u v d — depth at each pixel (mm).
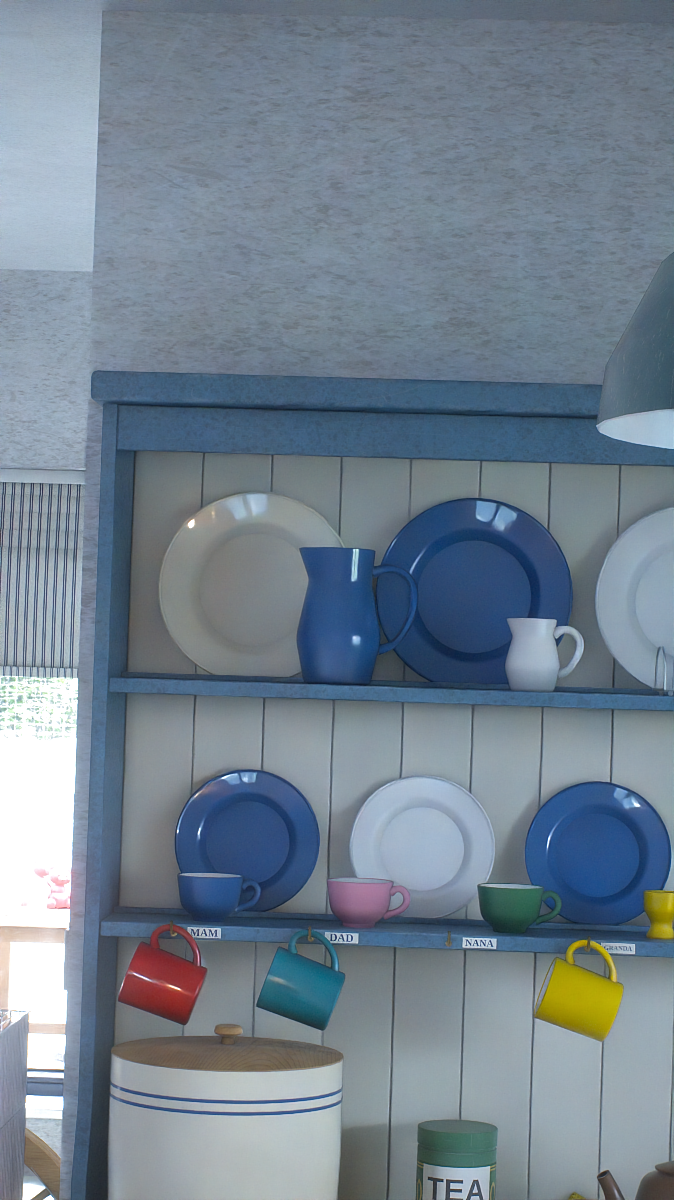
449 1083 3542
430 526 3548
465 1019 3544
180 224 3625
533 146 3608
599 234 3600
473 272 3606
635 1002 3535
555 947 3353
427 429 3375
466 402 3334
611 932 3457
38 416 6005
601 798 3533
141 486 3584
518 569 3549
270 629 3548
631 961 3537
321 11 3603
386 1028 3548
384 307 3610
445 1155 3366
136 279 3625
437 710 3558
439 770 3555
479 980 3544
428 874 3528
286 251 3618
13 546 6045
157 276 3624
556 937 3362
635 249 3597
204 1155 3166
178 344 3620
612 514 3556
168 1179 3178
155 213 3627
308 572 3429
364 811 3537
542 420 3370
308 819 3538
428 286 3608
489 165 3609
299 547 3561
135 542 3582
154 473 3584
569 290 3600
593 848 3529
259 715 3568
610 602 3521
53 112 4313
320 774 3562
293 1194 3197
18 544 6045
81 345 6006
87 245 5646
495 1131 3396
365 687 3373
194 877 3397
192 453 3582
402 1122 3543
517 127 3609
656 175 3599
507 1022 3541
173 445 3389
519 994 3541
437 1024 3545
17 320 6014
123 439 3392
